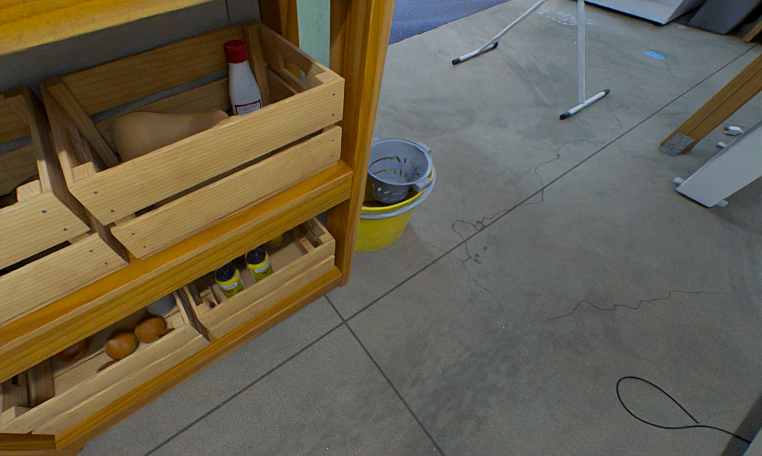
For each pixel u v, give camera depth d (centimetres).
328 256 83.6
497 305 95.2
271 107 40.9
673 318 91.0
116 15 24.3
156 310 81.4
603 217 112.9
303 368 86.7
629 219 112.0
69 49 49.0
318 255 79.7
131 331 83.2
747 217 110.6
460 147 137.9
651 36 190.5
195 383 85.5
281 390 83.7
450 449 74.9
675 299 94.3
